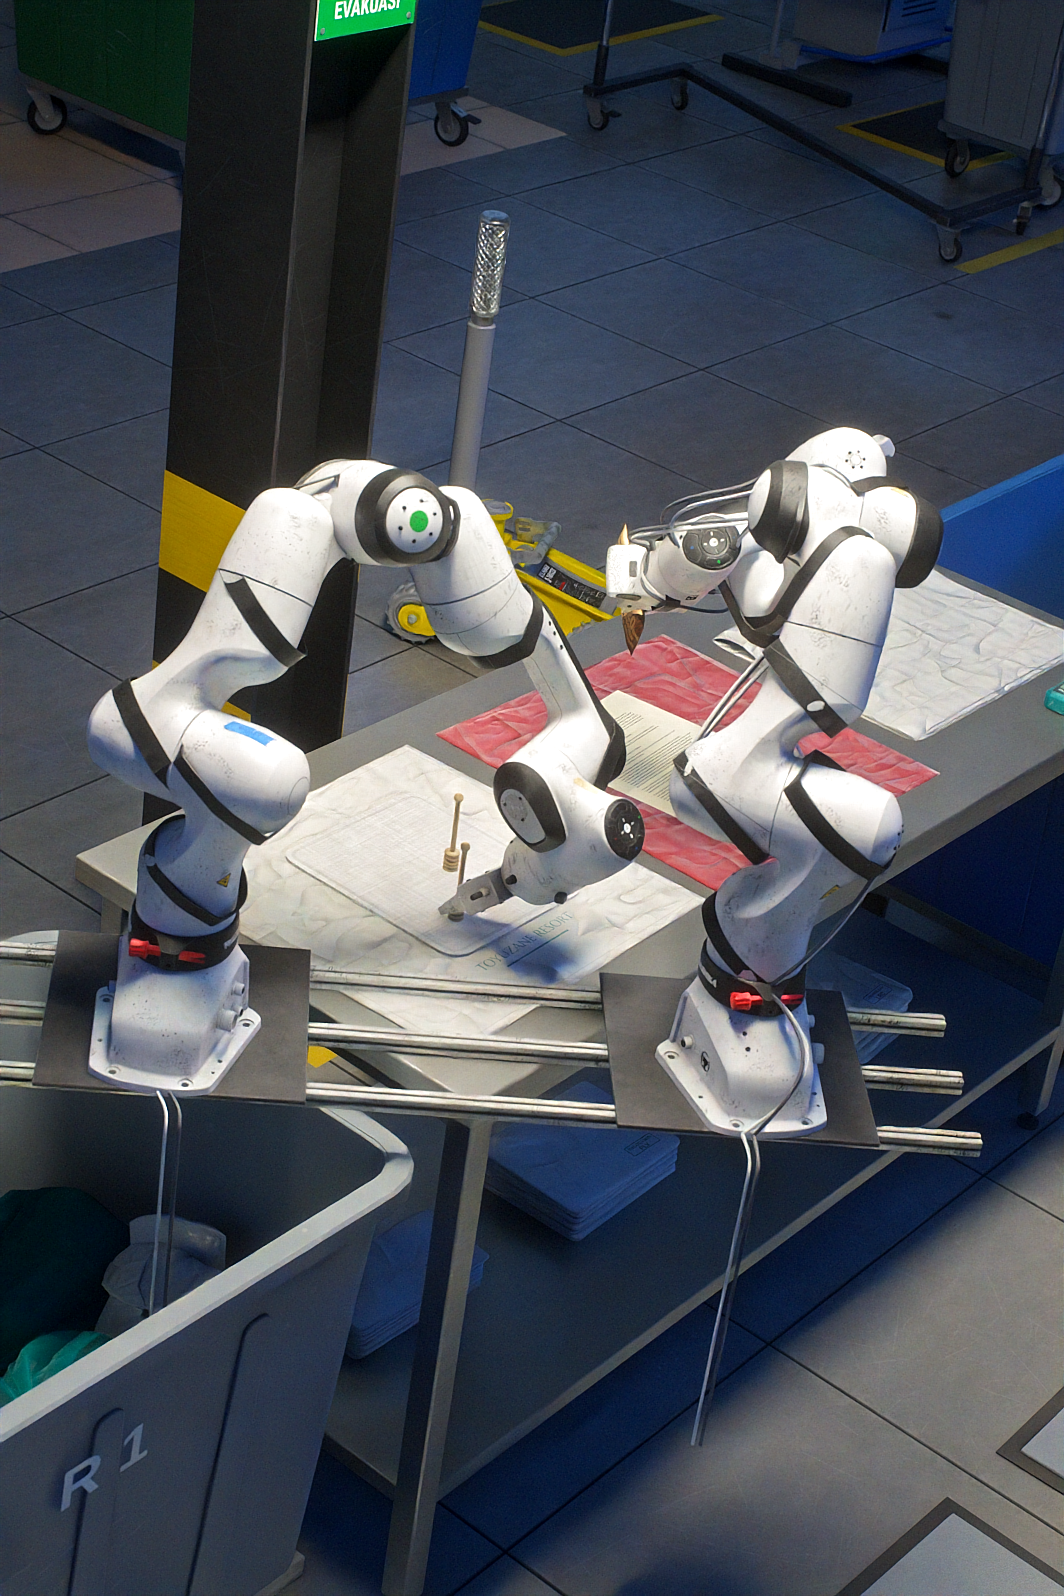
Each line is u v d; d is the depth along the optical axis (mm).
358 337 3776
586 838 3127
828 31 9950
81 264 7498
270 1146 3210
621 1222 3943
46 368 6865
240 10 3458
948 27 10143
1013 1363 4126
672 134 9160
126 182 8104
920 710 3991
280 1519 3261
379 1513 3710
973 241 8585
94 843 5033
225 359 3683
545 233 8175
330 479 2981
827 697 2942
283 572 2901
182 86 7799
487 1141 3175
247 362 3657
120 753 2917
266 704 4067
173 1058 2983
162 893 2972
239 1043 3061
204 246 3638
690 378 7334
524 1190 3924
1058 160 8840
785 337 7678
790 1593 3680
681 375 7343
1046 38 8624
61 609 5791
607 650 4056
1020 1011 4534
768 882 3021
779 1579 3698
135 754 2909
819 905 3022
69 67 8086
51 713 5416
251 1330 2968
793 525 2995
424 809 3596
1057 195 8906
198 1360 2921
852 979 4391
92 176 8111
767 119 8970
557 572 5870
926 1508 3846
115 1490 2910
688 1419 3936
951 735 3960
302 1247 2926
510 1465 3815
